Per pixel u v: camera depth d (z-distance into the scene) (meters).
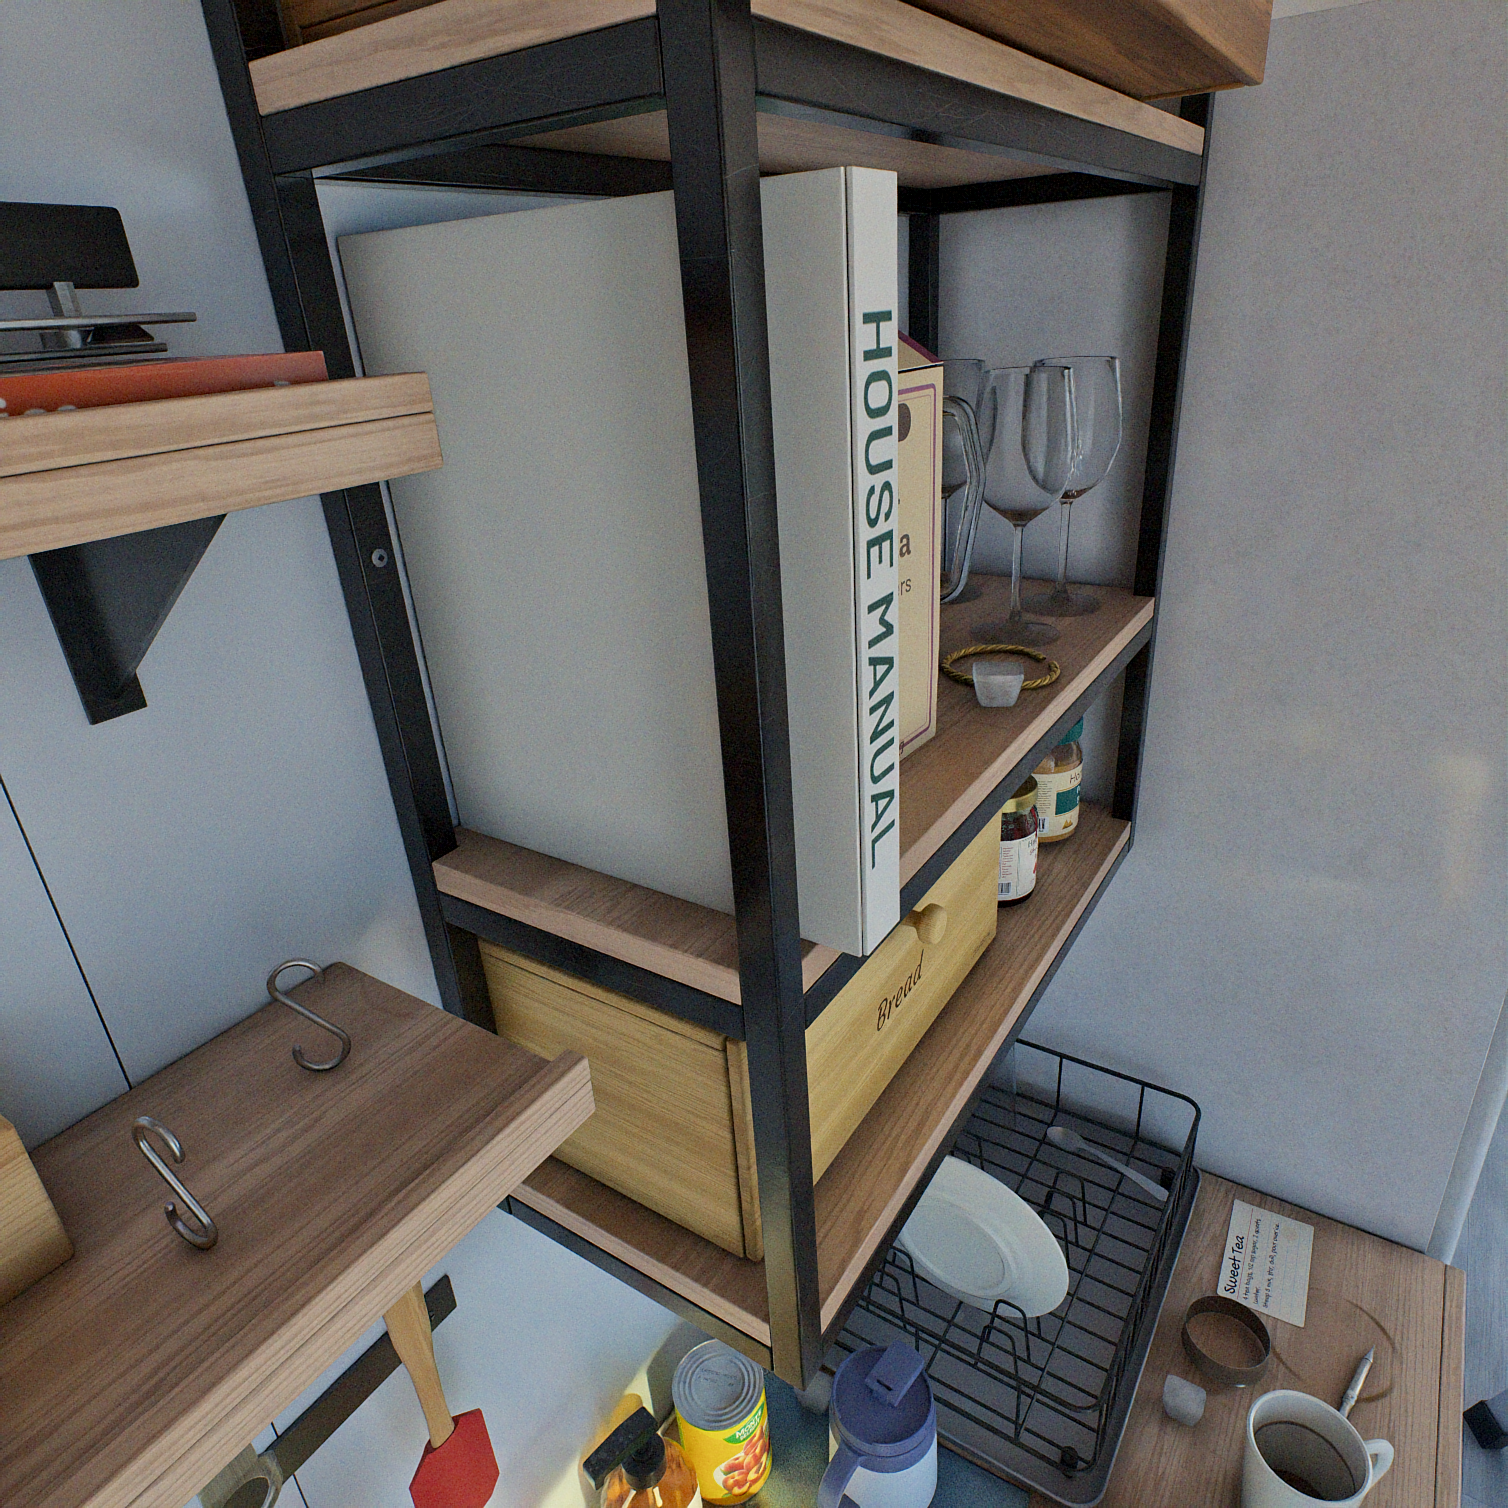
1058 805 0.915
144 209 0.379
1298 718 0.879
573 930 0.478
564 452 0.411
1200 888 0.991
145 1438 0.284
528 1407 0.723
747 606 0.345
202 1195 0.378
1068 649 0.765
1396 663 0.821
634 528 0.406
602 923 0.464
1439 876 0.865
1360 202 0.722
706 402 0.323
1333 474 0.795
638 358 0.373
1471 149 0.679
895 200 0.331
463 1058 0.439
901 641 0.573
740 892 0.402
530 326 0.395
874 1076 0.636
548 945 0.493
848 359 0.329
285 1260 0.350
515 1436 0.716
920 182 0.792
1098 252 0.827
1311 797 0.899
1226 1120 1.075
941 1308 0.978
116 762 0.406
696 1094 0.513
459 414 0.436
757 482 0.332
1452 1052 0.916
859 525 0.352
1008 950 0.793
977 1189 0.857
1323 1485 0.800
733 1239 0.546
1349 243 0.734
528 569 0.449
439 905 0.537
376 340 0.447
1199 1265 1.007
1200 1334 0.941
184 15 0.378
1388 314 0.738
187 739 0.429
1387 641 0.819
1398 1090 0.958
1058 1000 1.137
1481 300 0.706
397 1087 0.425
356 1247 0.339
